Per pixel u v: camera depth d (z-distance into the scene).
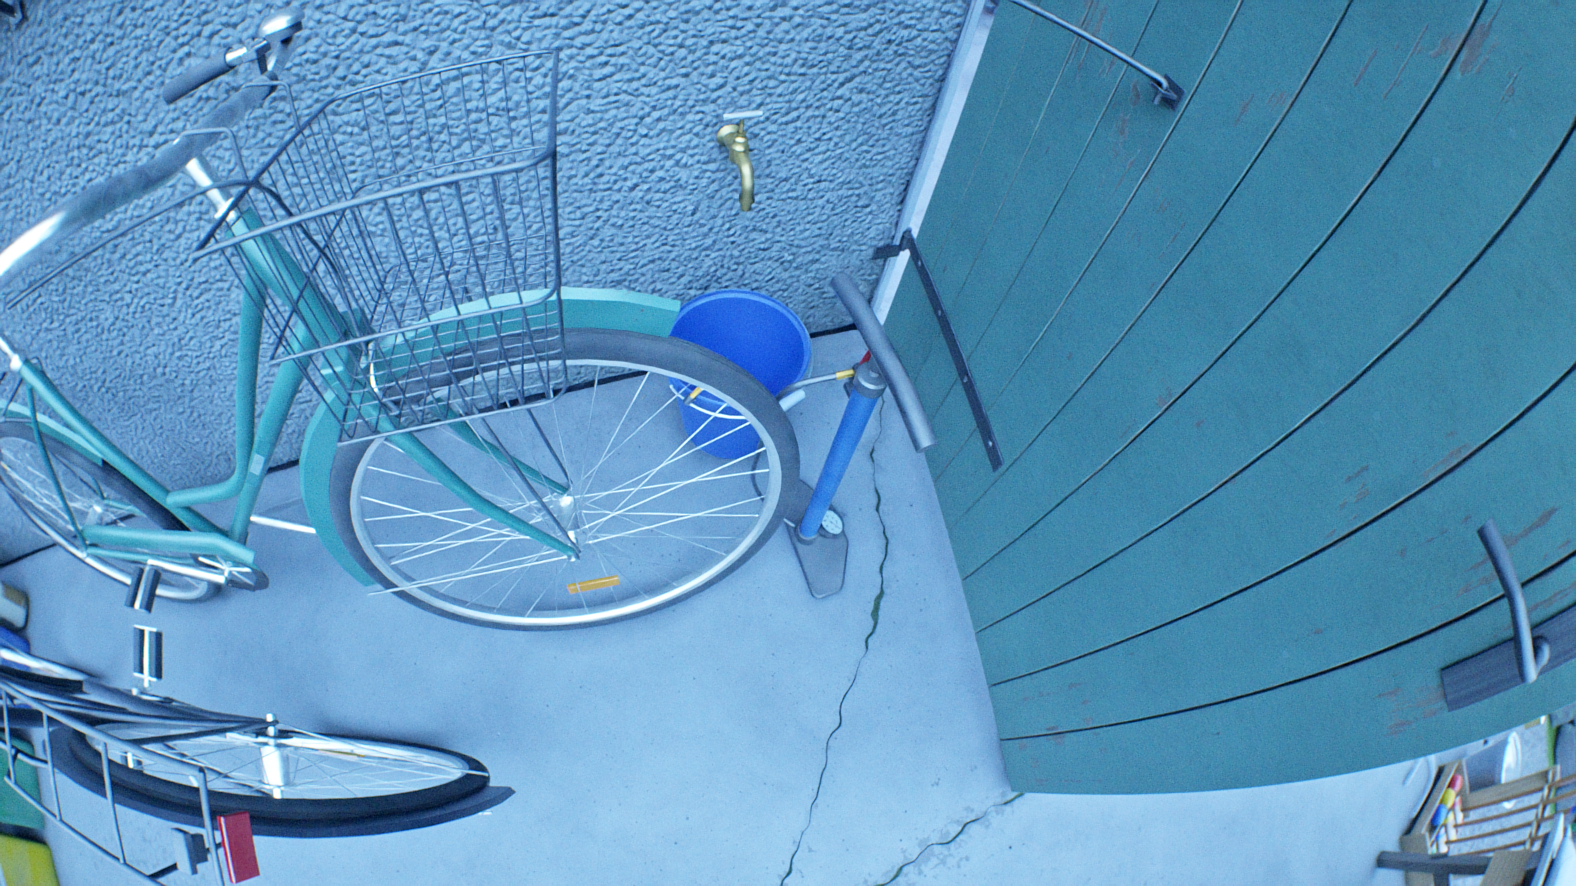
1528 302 0.162
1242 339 0.472
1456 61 0.164
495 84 0.674
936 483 1.257
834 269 1.291
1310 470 0.399
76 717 0.345
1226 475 0.507
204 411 0.868
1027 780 0.898
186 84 0.370
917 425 0.626
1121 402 0.672
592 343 0.583
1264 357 0.446
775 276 1.247
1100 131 0.625
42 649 0.646
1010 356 0.925
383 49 0.551
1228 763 0.468
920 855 0.901
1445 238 0.230
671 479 1.236
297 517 1.060
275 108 0.527
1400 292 0.285
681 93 0.804
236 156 0.274
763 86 0.840
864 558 1.196
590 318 0.577
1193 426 0.553
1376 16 0.221
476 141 0.735
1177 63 0.470
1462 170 0.197
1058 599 0.829
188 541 0.625
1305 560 0.404
